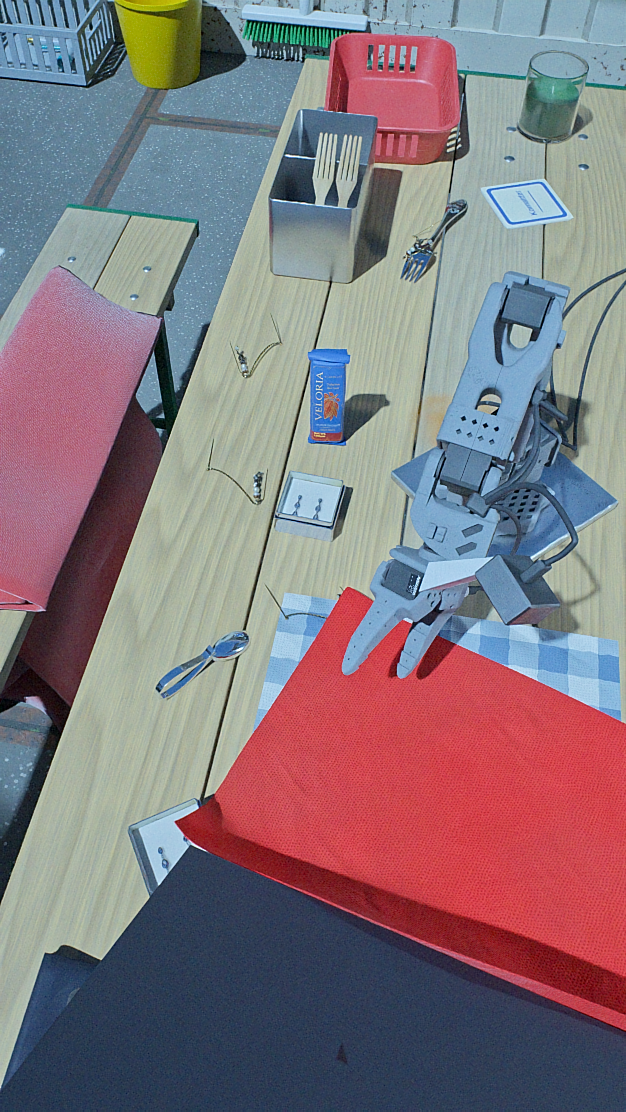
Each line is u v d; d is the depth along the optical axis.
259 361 0.972
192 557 0.816
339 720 0.721
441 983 0.543
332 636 0.764
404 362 0.975
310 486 0.846
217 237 2.378
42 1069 0.416
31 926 0.627
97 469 1.246
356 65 1.321
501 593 0.567
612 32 2.737
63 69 2.865
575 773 0.698
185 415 0.922
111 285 1.514
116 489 1.502
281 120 2.733
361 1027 0.492
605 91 1.331
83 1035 0.439
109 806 0.678
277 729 0.715
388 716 0.724
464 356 0.982
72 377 1.293
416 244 1.059
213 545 0.824
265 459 0.888
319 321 1.014
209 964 0.507
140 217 1.631
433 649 0.761
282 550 0.823
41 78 2.822
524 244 1.104
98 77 2.868
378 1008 0.509
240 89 2.839
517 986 0.559
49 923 0.628
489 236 1.113
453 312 1.026
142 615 0.779
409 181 1.181
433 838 0.666
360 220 1.042
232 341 0.990
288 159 1.043
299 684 0.739
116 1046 0.438
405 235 1.111
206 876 0.579
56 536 1.157
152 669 0.748
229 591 0.795
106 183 2.517
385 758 0.702
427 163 1.208
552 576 0.811
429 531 0.635
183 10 2.644
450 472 0.631
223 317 1.014
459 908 0.636
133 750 0.705
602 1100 0.489
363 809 0.678
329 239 1.006
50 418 1.251
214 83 2.858
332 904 0.582
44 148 2.618
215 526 0.838
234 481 0.868
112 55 2.955
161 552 0.819
